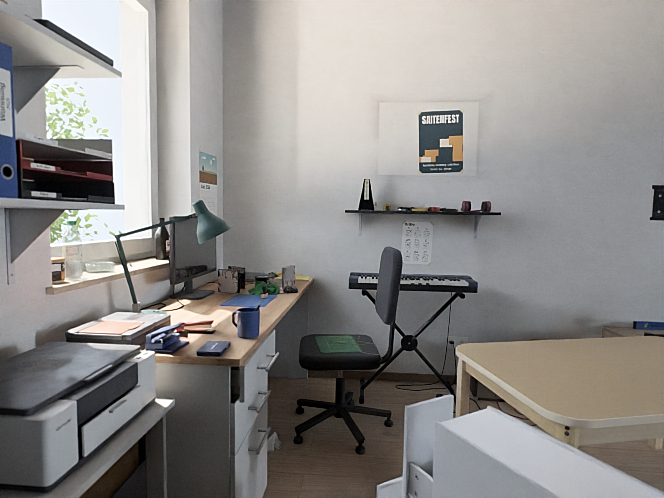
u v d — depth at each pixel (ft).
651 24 8.834
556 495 2.301
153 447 4.073
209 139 8.956
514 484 2.507
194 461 4.268
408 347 8.882
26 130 4.188
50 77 3.856
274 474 6.184
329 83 9.468
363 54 9.359
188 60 7.883
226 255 9.964
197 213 5.653
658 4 8.794
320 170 9.631
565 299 9.400
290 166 9.681
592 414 4.182
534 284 9.431
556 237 9.316
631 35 8.881
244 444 4.555
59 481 2.755
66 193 4.183
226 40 9.584
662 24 8.817
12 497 2.632
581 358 5.885
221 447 4.232
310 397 8.839
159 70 7.942
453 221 9.473
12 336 4.080
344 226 9.683
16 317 4.121
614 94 8.996
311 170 9.648
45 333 4.499
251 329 4.776
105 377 3.335
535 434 2.986
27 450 2.652
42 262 4.434
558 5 8.954
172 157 8.048
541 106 9.135
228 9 9.528
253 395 4.877
